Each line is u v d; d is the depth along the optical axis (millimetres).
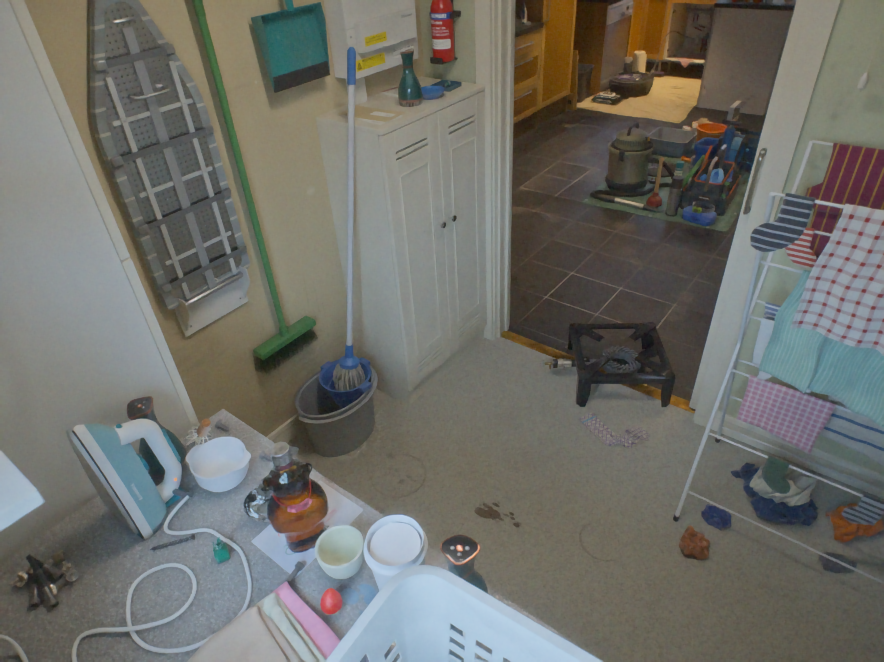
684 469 2310
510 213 2717
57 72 1452
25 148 954
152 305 1857
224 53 1771
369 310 2511
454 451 2458
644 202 4206
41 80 941
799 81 1677
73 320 1104
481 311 2900
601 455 2392
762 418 1925
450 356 2806
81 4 1445
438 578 792
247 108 1892
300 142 2100
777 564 1974
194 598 1041
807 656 1739
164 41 1588
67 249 1055
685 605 1883
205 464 1266
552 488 2277
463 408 2657
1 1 870
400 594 796
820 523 2086
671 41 6654
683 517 2139
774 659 1739
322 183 2244
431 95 2163
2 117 917
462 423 2583
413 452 2467
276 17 1831
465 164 2386
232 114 1857
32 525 1173
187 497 1192
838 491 2186
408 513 2227
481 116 2364
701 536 2033
